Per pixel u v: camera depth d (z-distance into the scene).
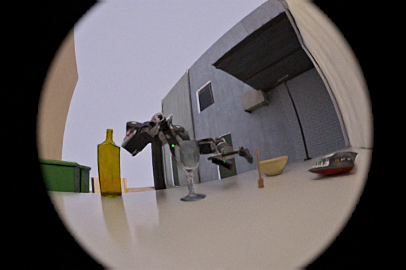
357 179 0.109
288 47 1.997
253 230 0.113
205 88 6.449
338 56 0.289
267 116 3.761
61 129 1.844
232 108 4.896
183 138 0.816
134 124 0.717
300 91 2.909
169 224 0.160
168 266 0.064
